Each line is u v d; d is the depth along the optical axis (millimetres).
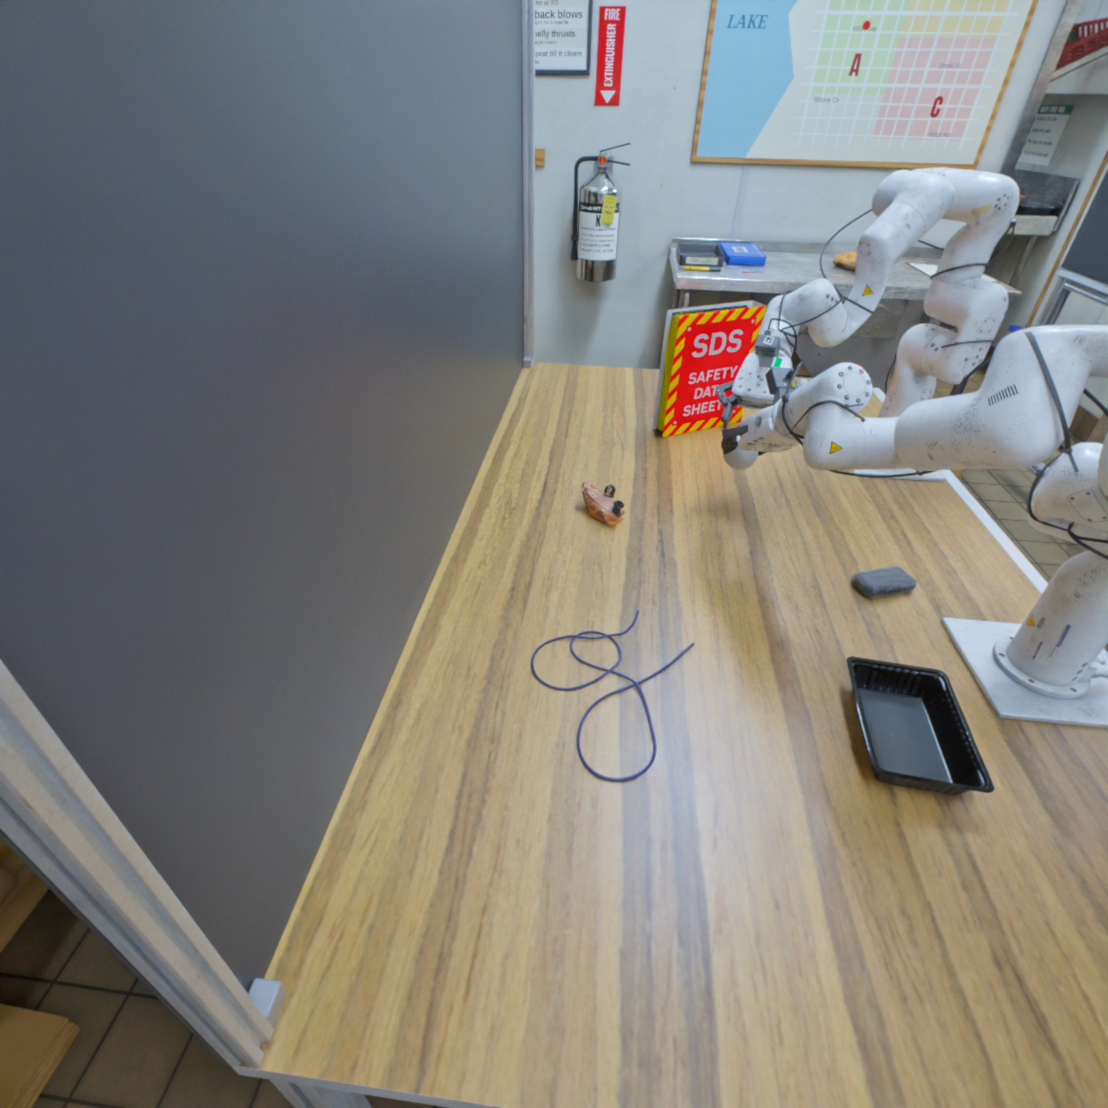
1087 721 866
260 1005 564
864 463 869
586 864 701
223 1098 1060
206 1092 1066
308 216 570
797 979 612
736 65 2315
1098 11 3400
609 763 808
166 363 404
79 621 352
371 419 761
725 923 653
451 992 598
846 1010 592
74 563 346
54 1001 1169
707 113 2411
